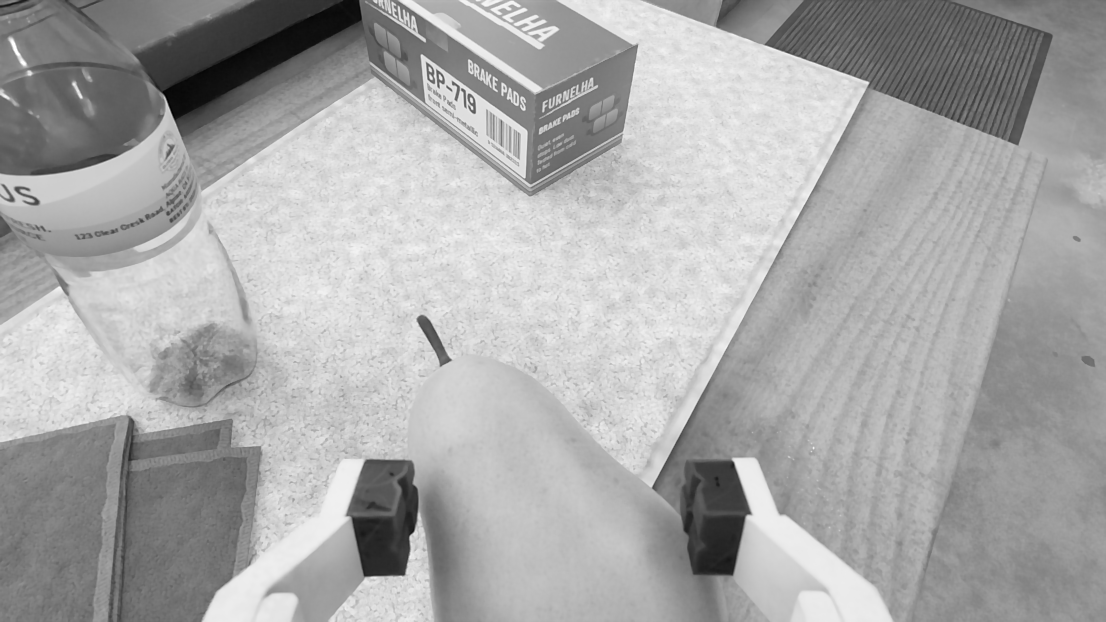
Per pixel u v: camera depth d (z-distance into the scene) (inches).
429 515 5.63
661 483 12.09
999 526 40.95
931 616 37.29
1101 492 42.93
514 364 13.31
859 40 77.11
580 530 5.15
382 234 15.29
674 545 5.40
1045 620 37.62
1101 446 45.11
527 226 15.79
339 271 14.50
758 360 13.98
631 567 5.05
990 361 49.01
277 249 14.77
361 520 4.84
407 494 5.30
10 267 14.10
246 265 14.42
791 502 12.04
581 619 4.78
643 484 5.96
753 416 13.12
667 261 15.40
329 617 4.87
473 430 5.52
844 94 20.37
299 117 17.97
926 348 14.52
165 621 9.82
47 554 10.12
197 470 11.29
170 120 8.88
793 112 19.57
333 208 15.70
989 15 83.15
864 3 82.84
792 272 15.67
